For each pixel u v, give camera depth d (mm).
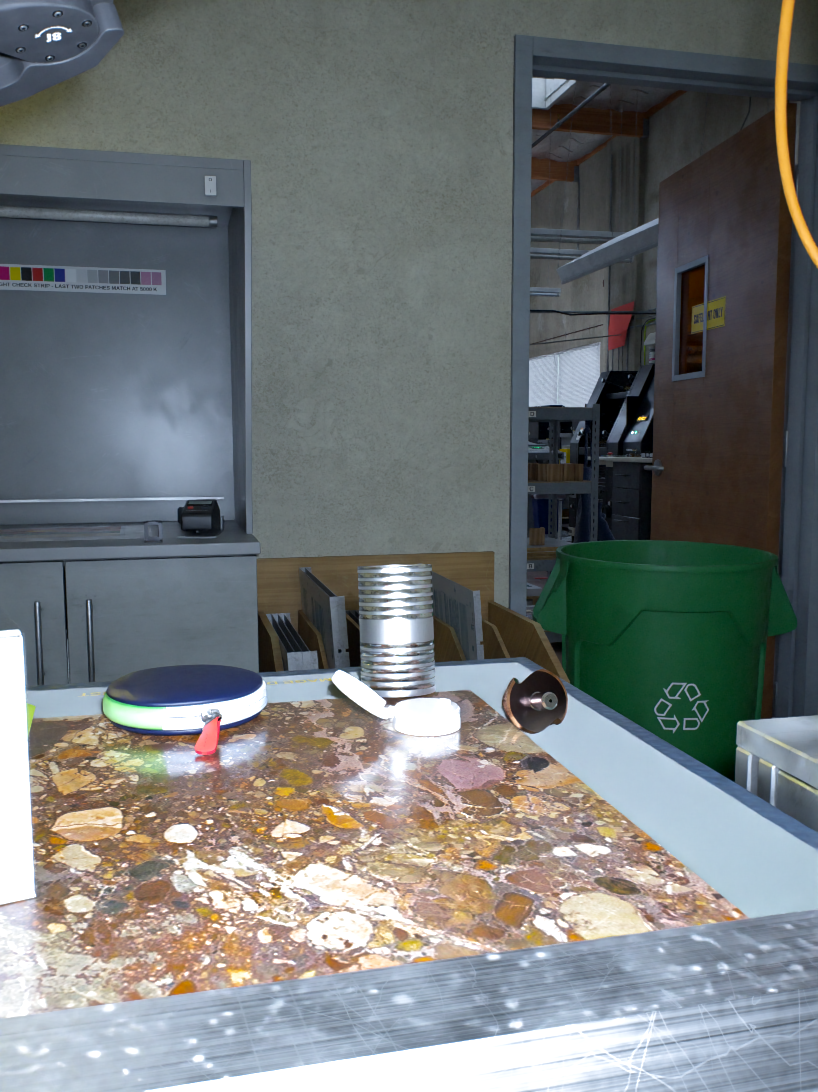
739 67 2701
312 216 2480
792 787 545
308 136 2456
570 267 8538
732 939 219
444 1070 180
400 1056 179
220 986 298
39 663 1835
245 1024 188
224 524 2352
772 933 222
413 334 2575
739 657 2606
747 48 2713
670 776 491
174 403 2414
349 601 2590
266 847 400
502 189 2590
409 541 2634
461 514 2661
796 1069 194
